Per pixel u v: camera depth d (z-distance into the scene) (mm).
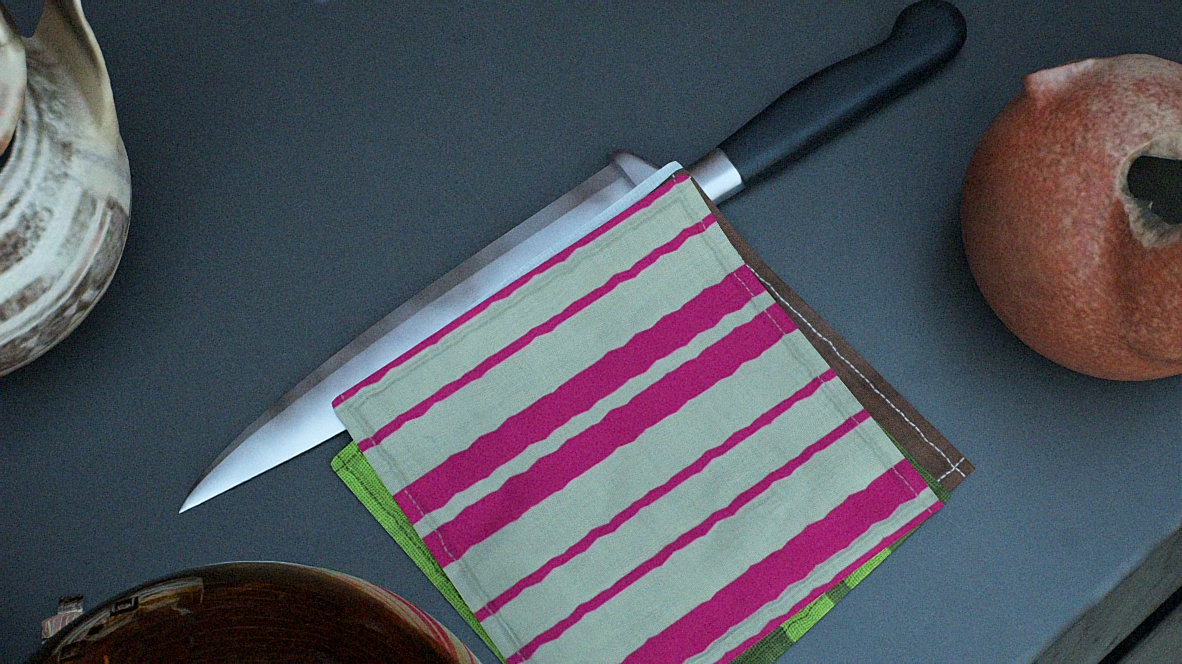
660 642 612
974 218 629
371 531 633
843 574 623
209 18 725
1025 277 609
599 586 621
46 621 609
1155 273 565
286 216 686
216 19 725
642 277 668
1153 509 639
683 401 650
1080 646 1182
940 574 628
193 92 710
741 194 692
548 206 682
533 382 653
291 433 645
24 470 641
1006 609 623
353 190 691
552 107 708
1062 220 591
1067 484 643
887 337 667
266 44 720
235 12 726
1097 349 611
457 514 631
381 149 699
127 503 636
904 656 615
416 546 629
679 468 639
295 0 729
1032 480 643
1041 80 609
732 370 656
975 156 638
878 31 725
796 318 667
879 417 651
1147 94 589
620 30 724
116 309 669
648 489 636
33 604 620
